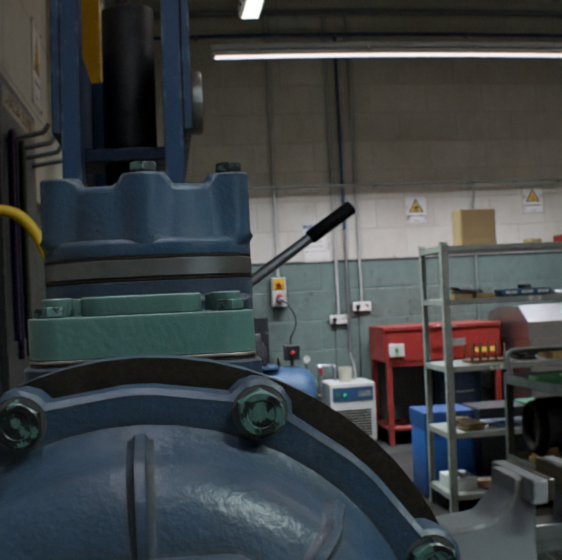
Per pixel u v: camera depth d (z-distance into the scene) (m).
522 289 5.120
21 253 2.177
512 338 7.566
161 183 0.491
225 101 8.133
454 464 5.005
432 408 5.457
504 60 8.428
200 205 0.499
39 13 2.845
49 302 0.354
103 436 0.281
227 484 0.265
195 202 0.498
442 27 8.370
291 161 8.184
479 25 8.410
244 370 0.308
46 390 0.300
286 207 8.169
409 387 8.249
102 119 1.805
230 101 8.138
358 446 0.311
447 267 5.028
